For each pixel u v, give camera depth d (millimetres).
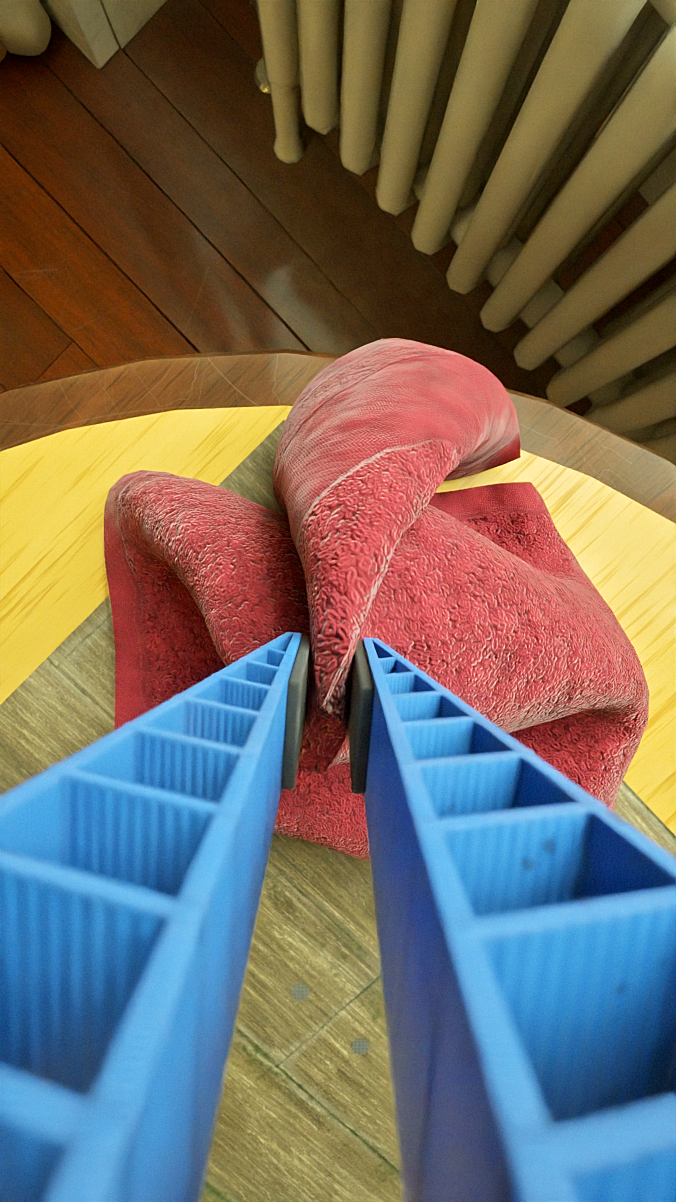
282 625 128
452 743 59
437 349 155
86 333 740
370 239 735
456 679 118
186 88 706
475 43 371
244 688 67
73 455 187
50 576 191
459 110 424
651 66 302
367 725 74
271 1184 222
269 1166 221
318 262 737
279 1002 212
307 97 568
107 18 658
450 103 432
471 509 187
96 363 746
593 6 297
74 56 698
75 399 185
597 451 194
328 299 743
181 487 160
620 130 339
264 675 77
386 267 740
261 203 727
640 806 205
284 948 209
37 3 646
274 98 625
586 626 140
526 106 381
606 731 162
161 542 149
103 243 727
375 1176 223
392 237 735
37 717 195
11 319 736
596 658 139
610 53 324
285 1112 218
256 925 207
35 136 709
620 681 143
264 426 188
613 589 199
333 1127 220
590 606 152
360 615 94
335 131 717
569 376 588
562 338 546
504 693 126
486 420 137
